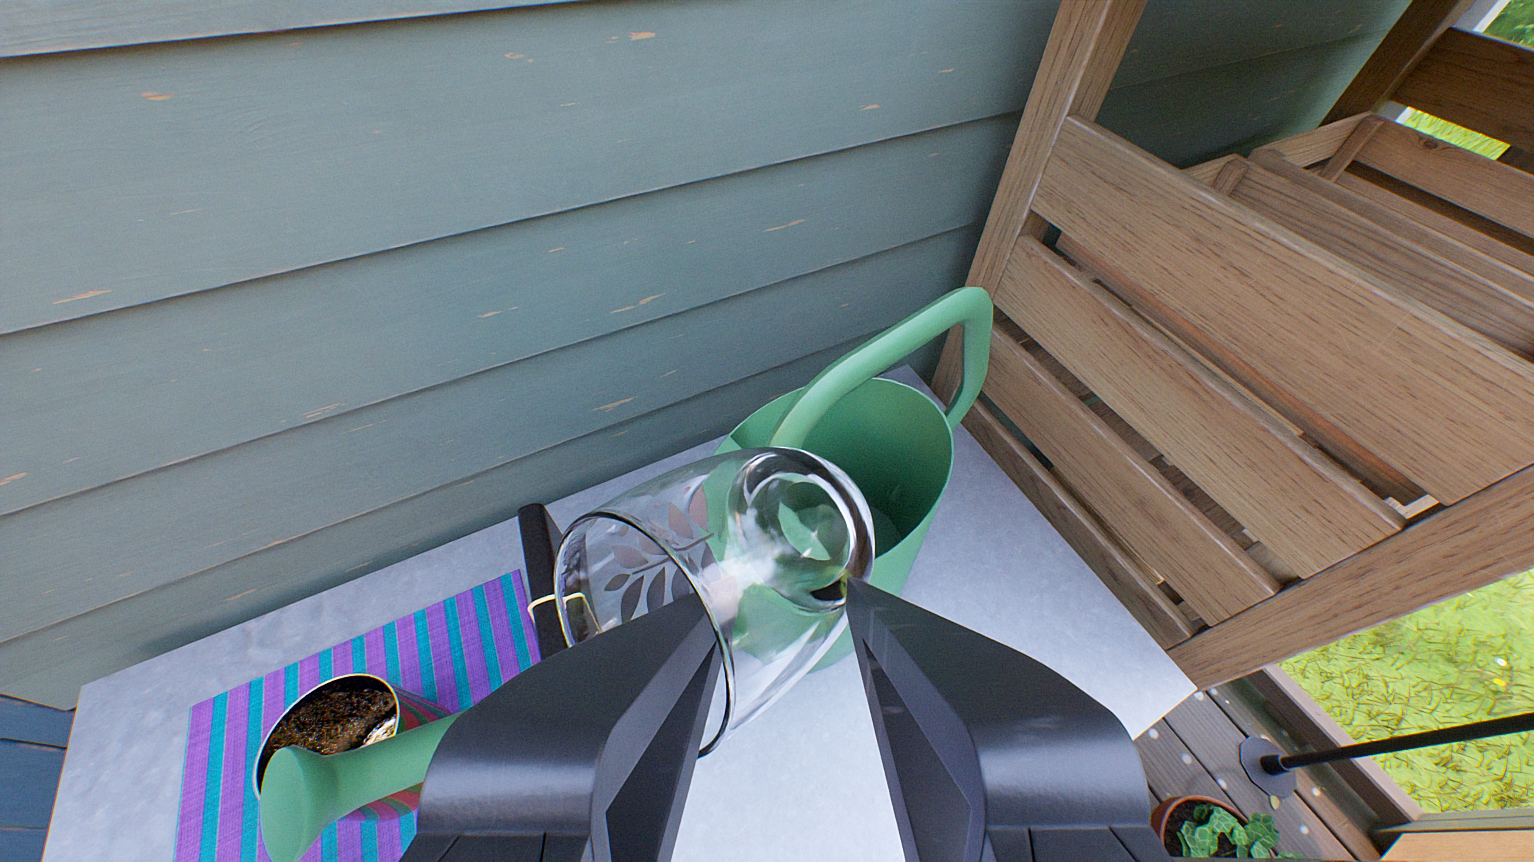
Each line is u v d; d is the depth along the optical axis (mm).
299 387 392
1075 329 530
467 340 428
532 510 436
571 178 379
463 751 62
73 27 236
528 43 319
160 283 311
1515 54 643
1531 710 1627
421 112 317
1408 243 530
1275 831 955
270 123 290
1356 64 794
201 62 264
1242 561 467
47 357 315
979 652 88
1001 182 545
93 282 298
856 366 291
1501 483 310
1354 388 354
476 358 442
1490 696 1662
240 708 439
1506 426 300
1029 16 469
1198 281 415
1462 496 327
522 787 61
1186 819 1036
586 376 515
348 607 493
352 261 356
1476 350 300
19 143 254
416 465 490
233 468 415
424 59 302
